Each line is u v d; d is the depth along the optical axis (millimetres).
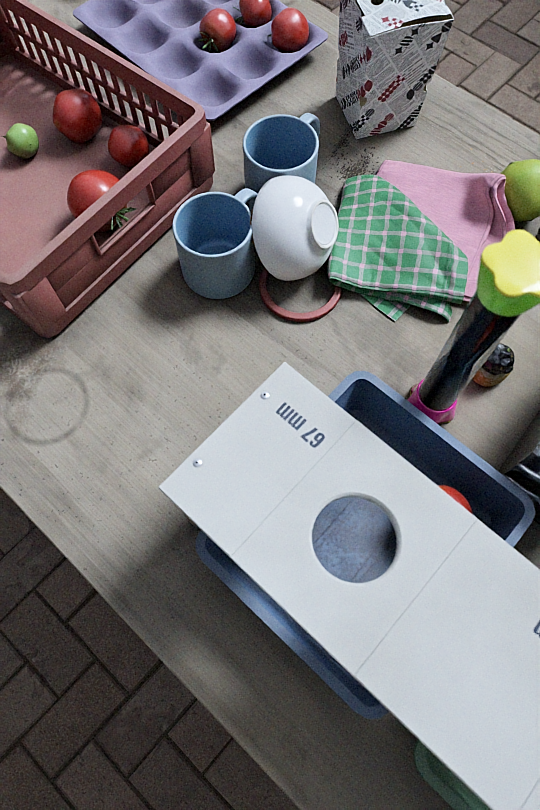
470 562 445
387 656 421
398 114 781
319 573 443
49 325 663
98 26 848
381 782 521
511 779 392
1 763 1243
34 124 806
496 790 390
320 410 493
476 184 727
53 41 758
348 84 769
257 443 483
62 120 748
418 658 421
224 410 655
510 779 392
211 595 581
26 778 1231
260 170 675
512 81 1976
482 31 2070
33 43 794
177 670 556
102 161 780
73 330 696
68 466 633
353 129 799
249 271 687
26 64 848
